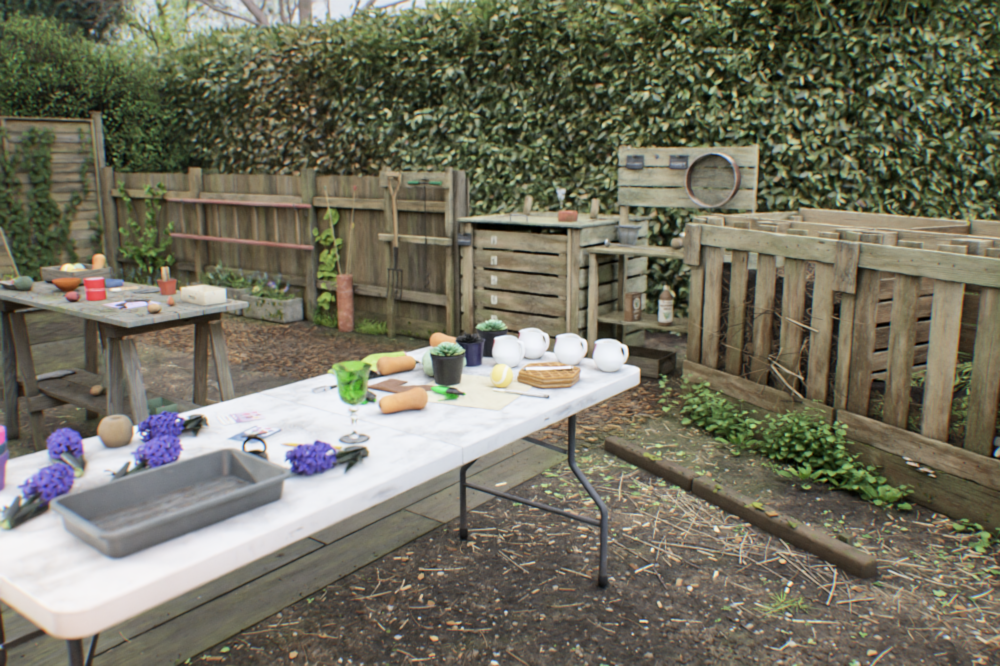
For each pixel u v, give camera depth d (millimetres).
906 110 6019
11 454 3989
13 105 9191
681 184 5278
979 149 6380
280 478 1598
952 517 3254
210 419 2133
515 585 2755
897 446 3449
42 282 4232
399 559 2945
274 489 1608
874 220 4393
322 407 2232
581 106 7020
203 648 2410
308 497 1641
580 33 6818
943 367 3254
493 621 2549
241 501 1553
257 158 9470
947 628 2506
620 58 6631
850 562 2829
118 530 1489
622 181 5527
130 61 9971
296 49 8793
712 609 2617
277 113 9200
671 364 5449
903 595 2691
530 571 2858
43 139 8406
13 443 4144
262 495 1589
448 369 2413
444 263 6265
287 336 6622
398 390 2378
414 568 2881
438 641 2437
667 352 5515
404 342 6406
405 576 2828
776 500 3428
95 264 4198
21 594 1296
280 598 2682
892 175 6361
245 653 2389
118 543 1379
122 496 1592
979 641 2437
